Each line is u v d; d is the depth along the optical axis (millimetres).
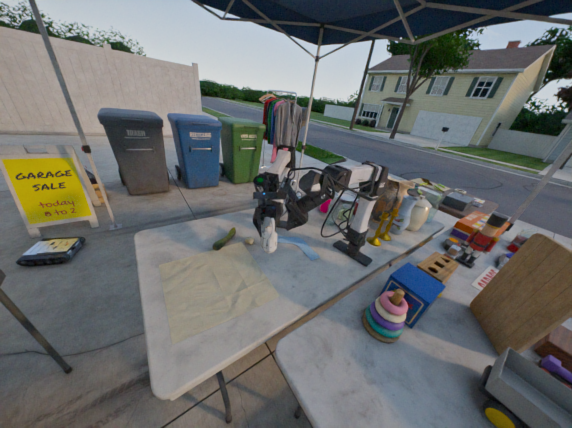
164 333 584
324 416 474
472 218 1359
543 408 486
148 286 710
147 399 998
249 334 613
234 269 829
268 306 704
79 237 1791
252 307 692
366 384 541
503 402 482
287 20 2132
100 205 2384
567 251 548
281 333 1368
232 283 768
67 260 1610
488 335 712
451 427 487
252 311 680
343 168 650
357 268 936
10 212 2073
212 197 2956
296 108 3201
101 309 1347
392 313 609
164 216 2376
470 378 588
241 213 1227
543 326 560
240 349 574
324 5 2090
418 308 664
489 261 1133
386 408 502
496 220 933
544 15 1173
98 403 963
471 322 759
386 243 1153
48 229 1933
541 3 1174
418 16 1643
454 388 560
